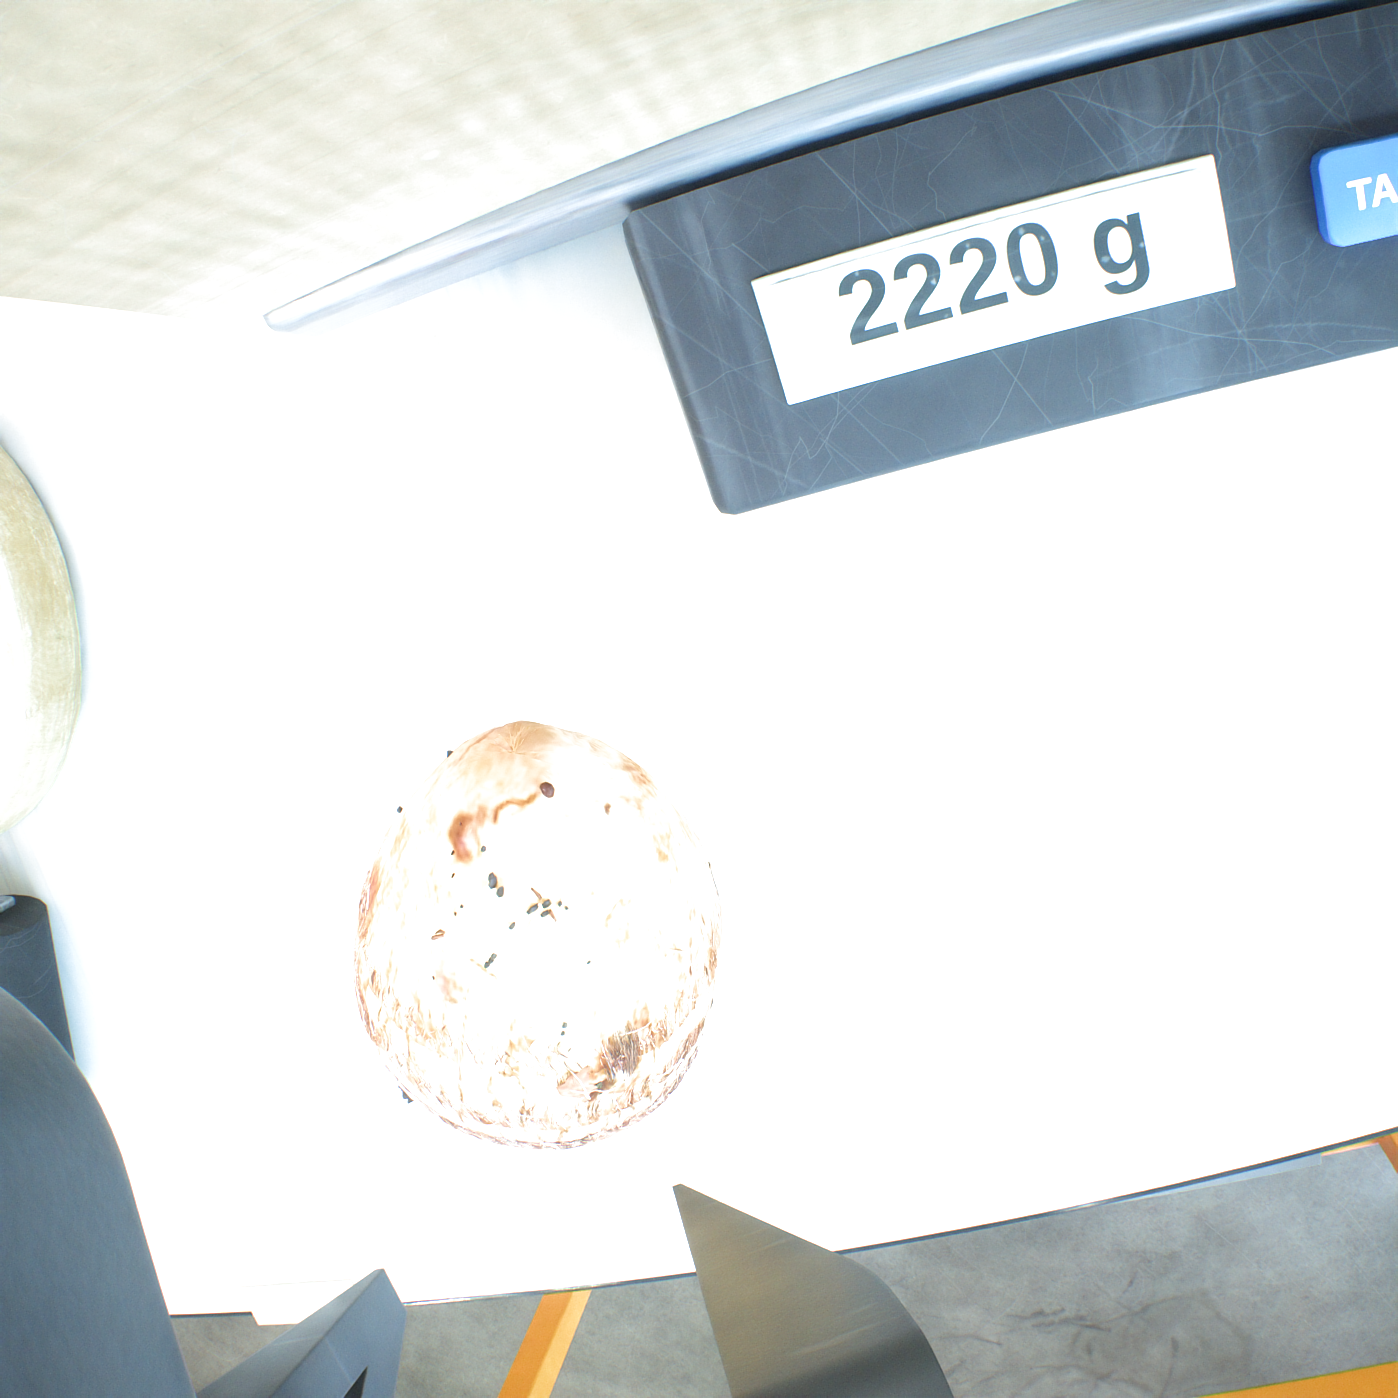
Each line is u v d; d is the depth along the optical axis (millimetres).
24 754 280
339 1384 140
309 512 272
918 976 268
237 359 267
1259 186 189
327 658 280
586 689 268
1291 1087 255
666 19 144
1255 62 179
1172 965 255
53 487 286
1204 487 230
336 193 169
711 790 268
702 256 209
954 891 261
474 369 256
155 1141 333
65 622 284
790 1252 126
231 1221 335
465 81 144
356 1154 316
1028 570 242
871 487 244
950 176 196
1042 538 239
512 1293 320
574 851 188
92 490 284
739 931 275
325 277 211
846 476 227
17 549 269
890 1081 276
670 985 210
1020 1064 268
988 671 248
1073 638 243
